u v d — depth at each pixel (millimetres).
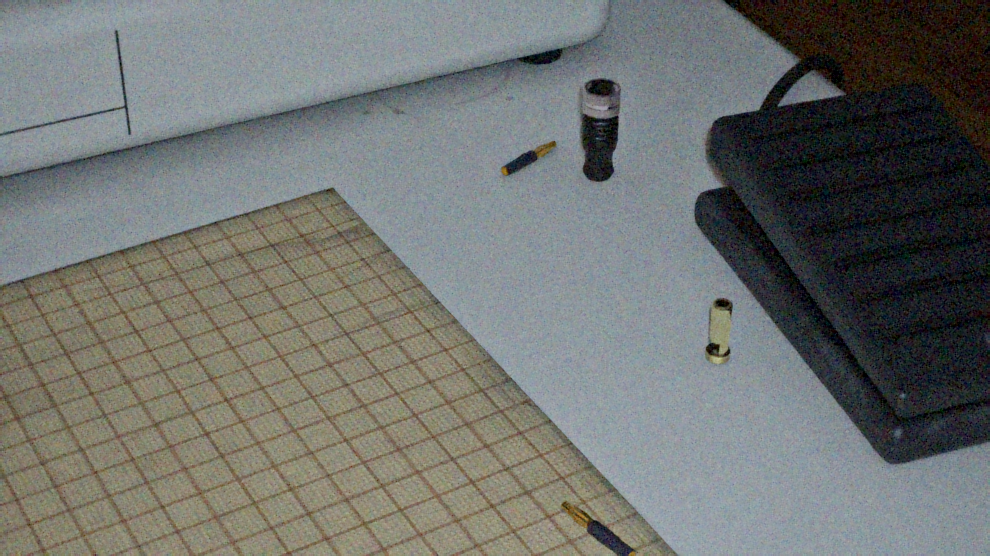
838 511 538
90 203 675
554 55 768
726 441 564
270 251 647
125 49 662
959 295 573
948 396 546
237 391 580
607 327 613
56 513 532
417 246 653
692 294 630
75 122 669
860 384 564
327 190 680
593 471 549
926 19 2442
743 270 627
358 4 698
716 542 526
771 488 546
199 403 575
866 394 560
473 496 540
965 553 523
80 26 651
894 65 2333
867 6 2473
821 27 2420
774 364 597
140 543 522
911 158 621
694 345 605
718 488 546
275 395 579
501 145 712
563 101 742
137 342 602
